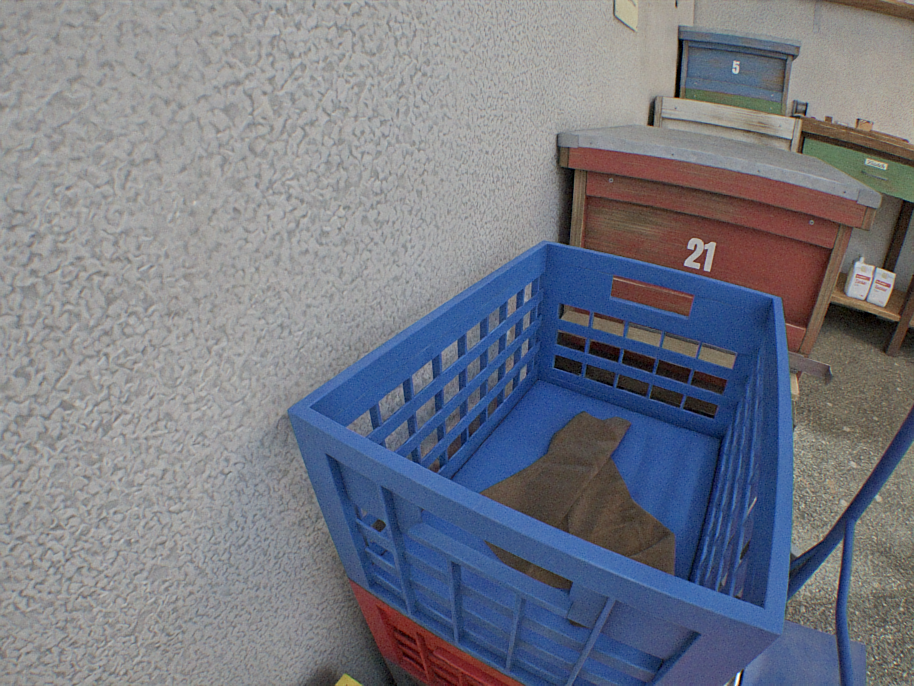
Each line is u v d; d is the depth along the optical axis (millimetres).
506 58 445
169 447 241
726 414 517
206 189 220
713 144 664
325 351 346
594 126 758
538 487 473
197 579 276
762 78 1291
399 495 246
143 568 233
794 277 559
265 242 269
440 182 414
